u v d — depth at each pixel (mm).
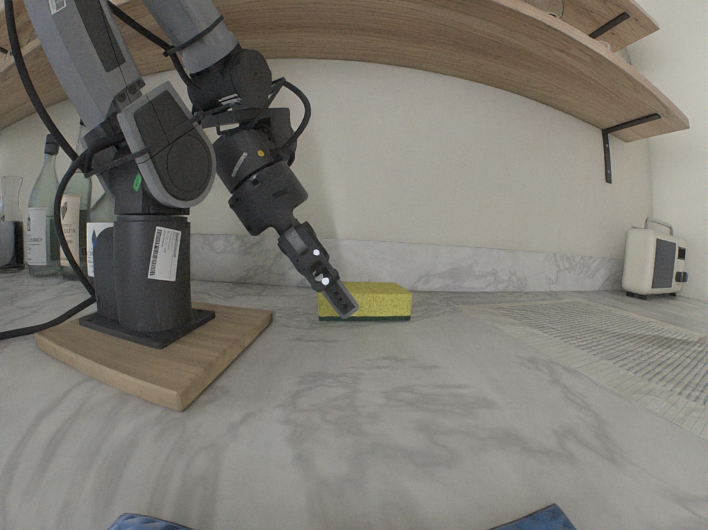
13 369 81
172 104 140
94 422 81
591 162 495
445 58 392
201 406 120
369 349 219
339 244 447
